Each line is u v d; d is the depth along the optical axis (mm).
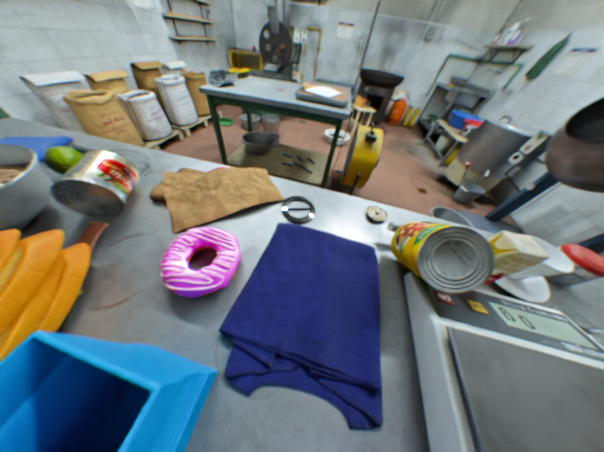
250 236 283
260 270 233
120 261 230
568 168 887
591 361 161
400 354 192
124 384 146
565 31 1698
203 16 2672
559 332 186
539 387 133
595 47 1443
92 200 251
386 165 2308
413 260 194
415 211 1711
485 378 134
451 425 128
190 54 2658
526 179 1776
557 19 1796
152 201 311
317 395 162
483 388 130
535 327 187
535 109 1836
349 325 199
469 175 1850
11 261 148
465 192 1794
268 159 1726
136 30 1904
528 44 2070
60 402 97
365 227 323
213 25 2907
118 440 128
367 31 2966
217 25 2989
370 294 224
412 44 2933
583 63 1502
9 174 240
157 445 99
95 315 185
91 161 249
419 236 196
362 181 1455
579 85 1501
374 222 334
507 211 1513
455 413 129
